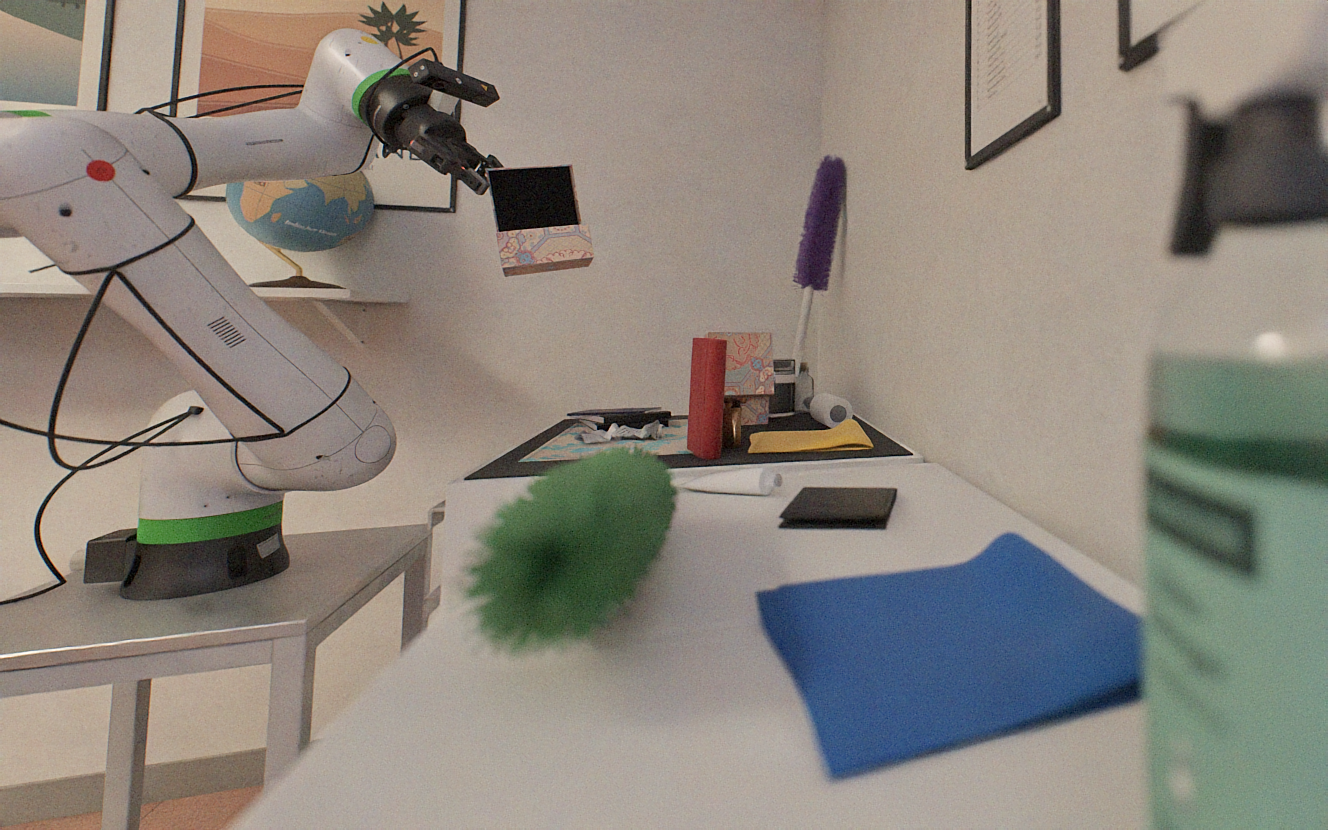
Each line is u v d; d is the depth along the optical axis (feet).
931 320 3.217
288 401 2.700
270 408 2.668
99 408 5.210
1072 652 1.106
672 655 1.191
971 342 2.698
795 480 2.563
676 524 1.984
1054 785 0.856
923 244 3.377
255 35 5.635
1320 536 0.475
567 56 6.367
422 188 5.934
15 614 2.688
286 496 5.528
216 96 5.531
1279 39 0.563
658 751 0.921
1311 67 0.553
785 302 6.851
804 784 0.856
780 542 1.821
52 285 4.445
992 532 1.918
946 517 2.069
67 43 5.268
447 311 5.950
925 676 1.090
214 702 5.314
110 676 2.447
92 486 5.171
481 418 5.980
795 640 1.210
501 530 0.955
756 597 1.444
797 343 5.363
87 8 5.317
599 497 1.084
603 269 6.353
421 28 6.004
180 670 2.513
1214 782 0.536
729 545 1.794
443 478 5.867
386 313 5.811
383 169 5.854
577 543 1.004
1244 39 0.610
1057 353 2.009
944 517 2.068
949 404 2.936
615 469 1.364
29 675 2.377
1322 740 0.467
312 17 5.763
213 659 2.546
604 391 6.295
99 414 5.208
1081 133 1.906
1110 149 1.761
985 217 2.588
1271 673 0.493
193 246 2.413
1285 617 0.486
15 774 4.950
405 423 5.806
